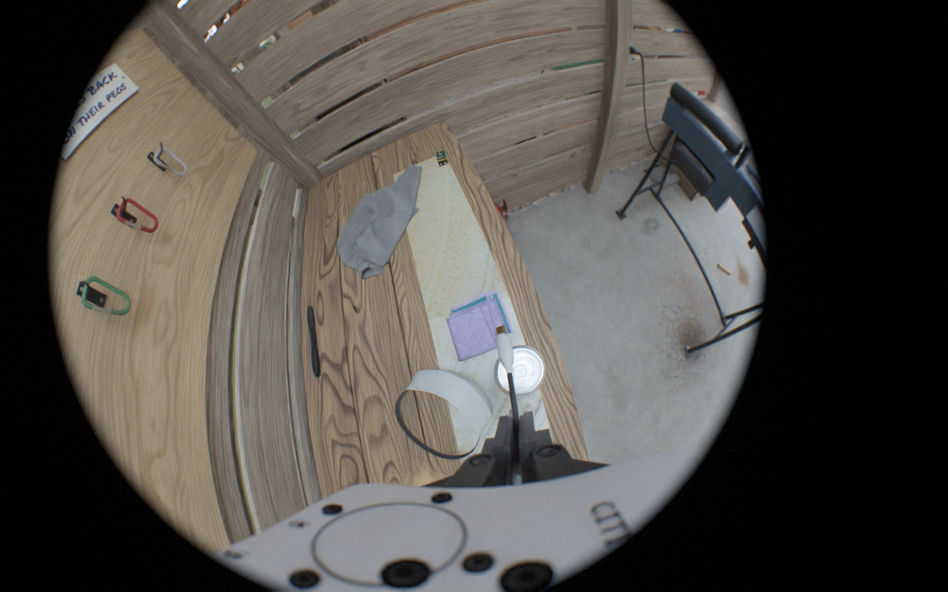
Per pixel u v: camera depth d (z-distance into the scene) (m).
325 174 0.949
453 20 0.521
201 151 0.426
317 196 0.832
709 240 0.750
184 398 0.240
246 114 0.585
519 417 0.095
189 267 0.347
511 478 0.064
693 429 0.416
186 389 0.252
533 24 0.519
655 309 0.841
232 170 0.526
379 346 0.493
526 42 0.582
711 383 0.462
